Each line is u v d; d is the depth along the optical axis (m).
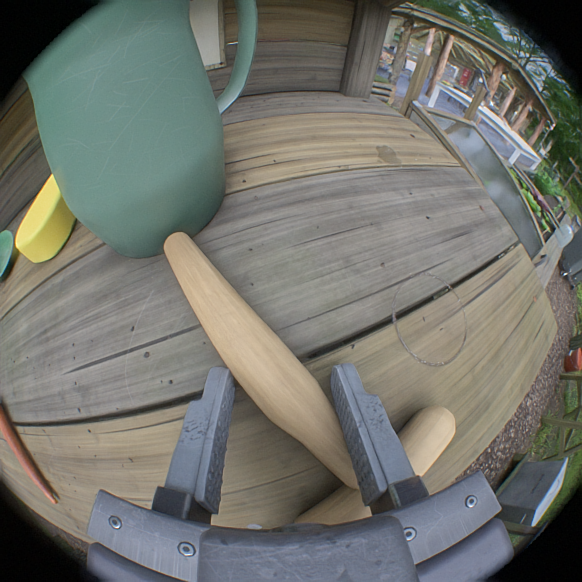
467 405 0.122
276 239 0.166
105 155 0.068
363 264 0.162
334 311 0.147
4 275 0.119
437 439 0.087
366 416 0.078
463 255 0.176
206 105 0.096
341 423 0.094
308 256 0.162
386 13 0.127
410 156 0.237
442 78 4.429
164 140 0.085
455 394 0.126
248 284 0.150
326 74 0.282
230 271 0.153
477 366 0.134
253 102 0.278
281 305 0.146
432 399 0.125
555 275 1.397
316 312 0.146
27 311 0.120
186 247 0.128
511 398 0.121
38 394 0.092
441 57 2.155
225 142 0.219
